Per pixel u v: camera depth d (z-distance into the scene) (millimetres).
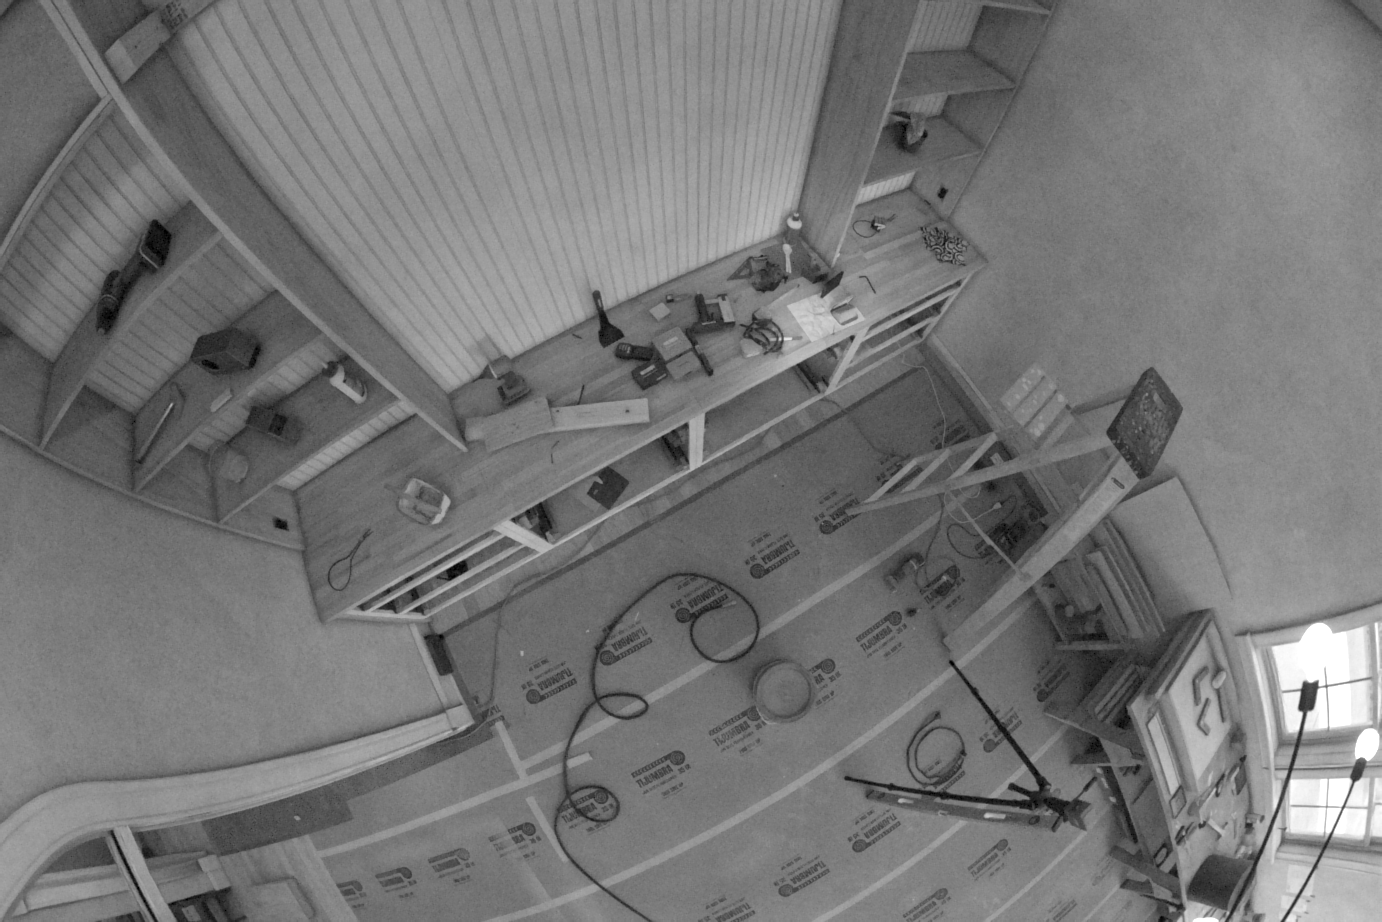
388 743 1546
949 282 2105
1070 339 1907
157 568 875
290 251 881
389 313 1384
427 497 1749
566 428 1820
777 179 1818
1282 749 944
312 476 1781
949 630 2420
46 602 398
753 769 2206
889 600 2488
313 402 1347
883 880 1952
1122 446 962
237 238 646
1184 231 1110
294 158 794
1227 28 414
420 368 1662
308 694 1297
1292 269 703
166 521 982
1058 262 1763
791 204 2016
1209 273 1085
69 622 462
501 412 1811
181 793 568
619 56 1049
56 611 426
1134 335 1557
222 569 1172
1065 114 1312
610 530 2635
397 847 1990
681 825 2106
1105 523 1887
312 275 975
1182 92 786
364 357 1143
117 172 441
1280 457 1001
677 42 1079
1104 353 1753
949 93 1331
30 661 275
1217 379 1228
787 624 2459
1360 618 528
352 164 911
